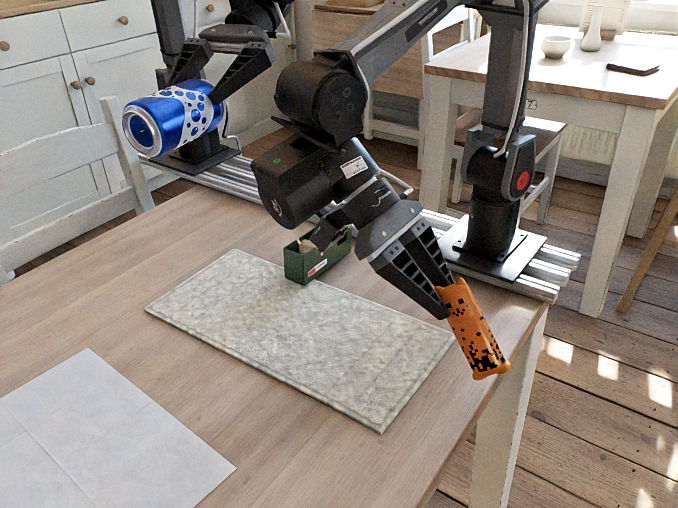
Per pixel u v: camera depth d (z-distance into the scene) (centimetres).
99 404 66.5
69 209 242.9
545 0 65.1
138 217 104.1
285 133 341.4
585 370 171.2
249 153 317.7
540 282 80.1
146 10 245.1
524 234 88.9
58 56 220.7
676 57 178.1
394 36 54.8
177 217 103.6
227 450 60.5
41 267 91.2
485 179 79.4
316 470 58.1
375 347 72.5
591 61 178.5
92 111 238.3
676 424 154.1
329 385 67.2
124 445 61.5
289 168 53.0
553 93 163.5
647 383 166.4
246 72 69.0
